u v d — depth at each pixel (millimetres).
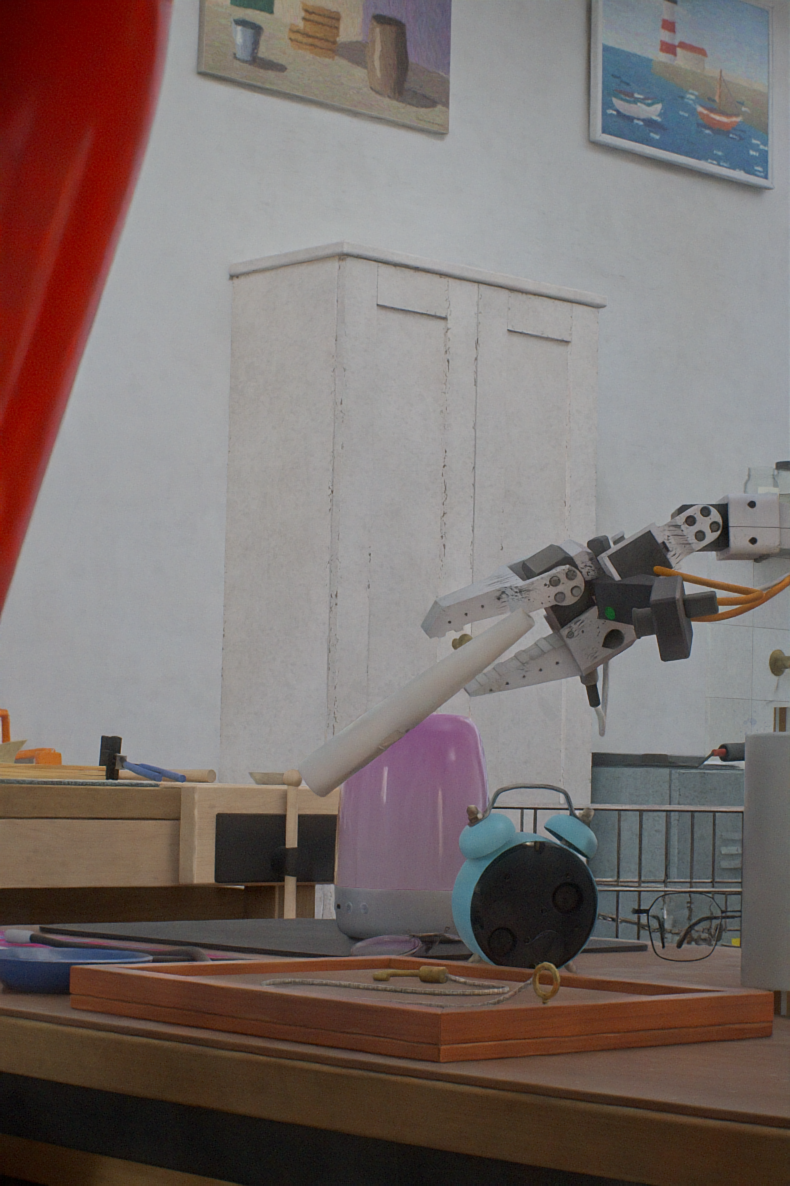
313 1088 1026
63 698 4121
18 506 341
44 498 4110
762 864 1242
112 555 4199
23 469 339
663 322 5160
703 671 5203
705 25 5244
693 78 5210
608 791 4556
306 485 4216
